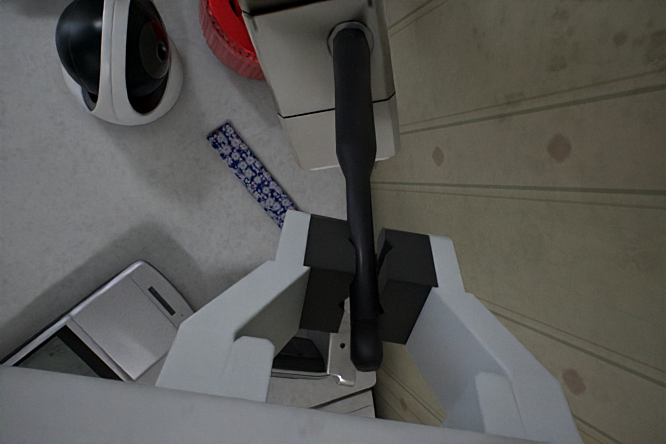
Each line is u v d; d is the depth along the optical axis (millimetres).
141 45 270
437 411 396
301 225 85
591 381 230
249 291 69
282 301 72
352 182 95
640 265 194
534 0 222
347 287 80
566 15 207
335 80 123
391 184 404
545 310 252
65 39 261
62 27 262
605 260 210
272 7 133
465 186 302
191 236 399
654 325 193
